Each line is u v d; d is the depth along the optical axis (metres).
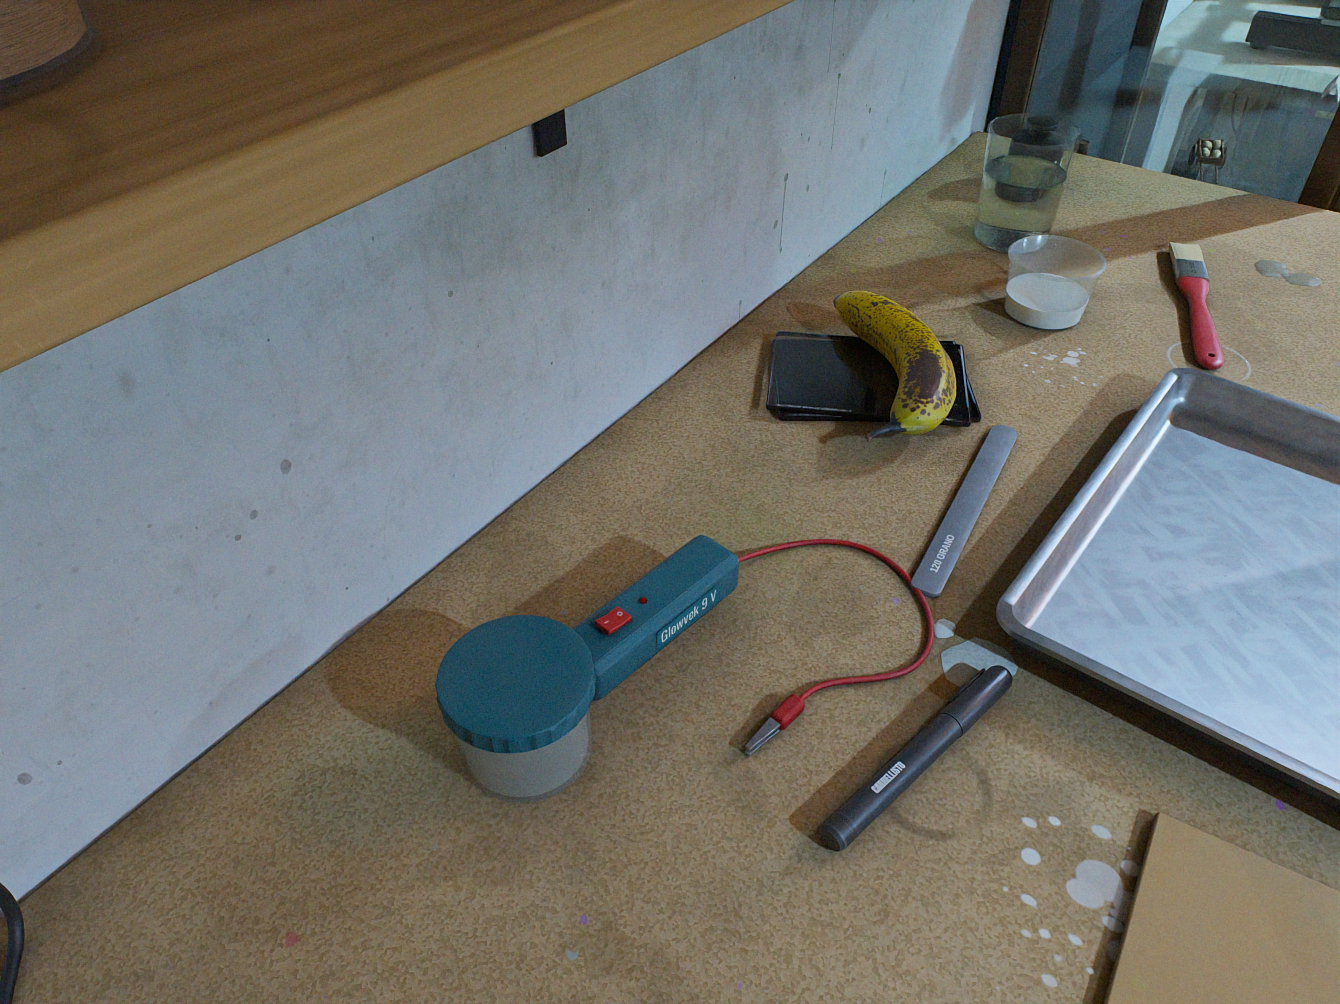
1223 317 0.808
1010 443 0.679
